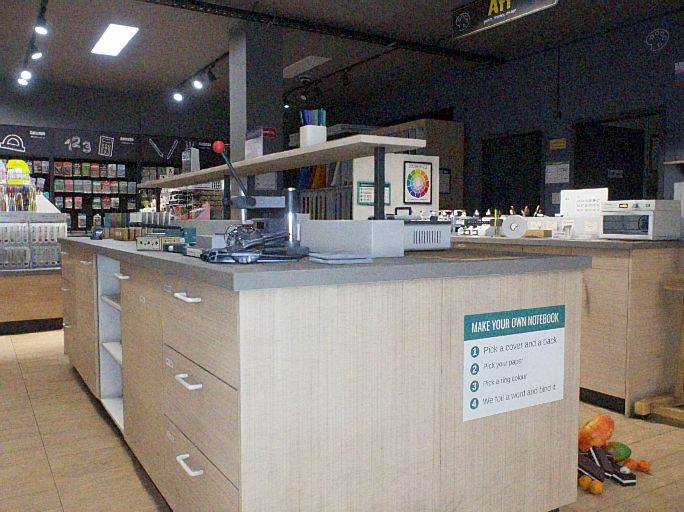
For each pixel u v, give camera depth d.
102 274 3.037
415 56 7.381
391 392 1.572
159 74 8.291
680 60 5.567
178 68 7.964
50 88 8.850
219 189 6.666
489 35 6.543
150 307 2.038
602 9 5.737
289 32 6.439
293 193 1.892
